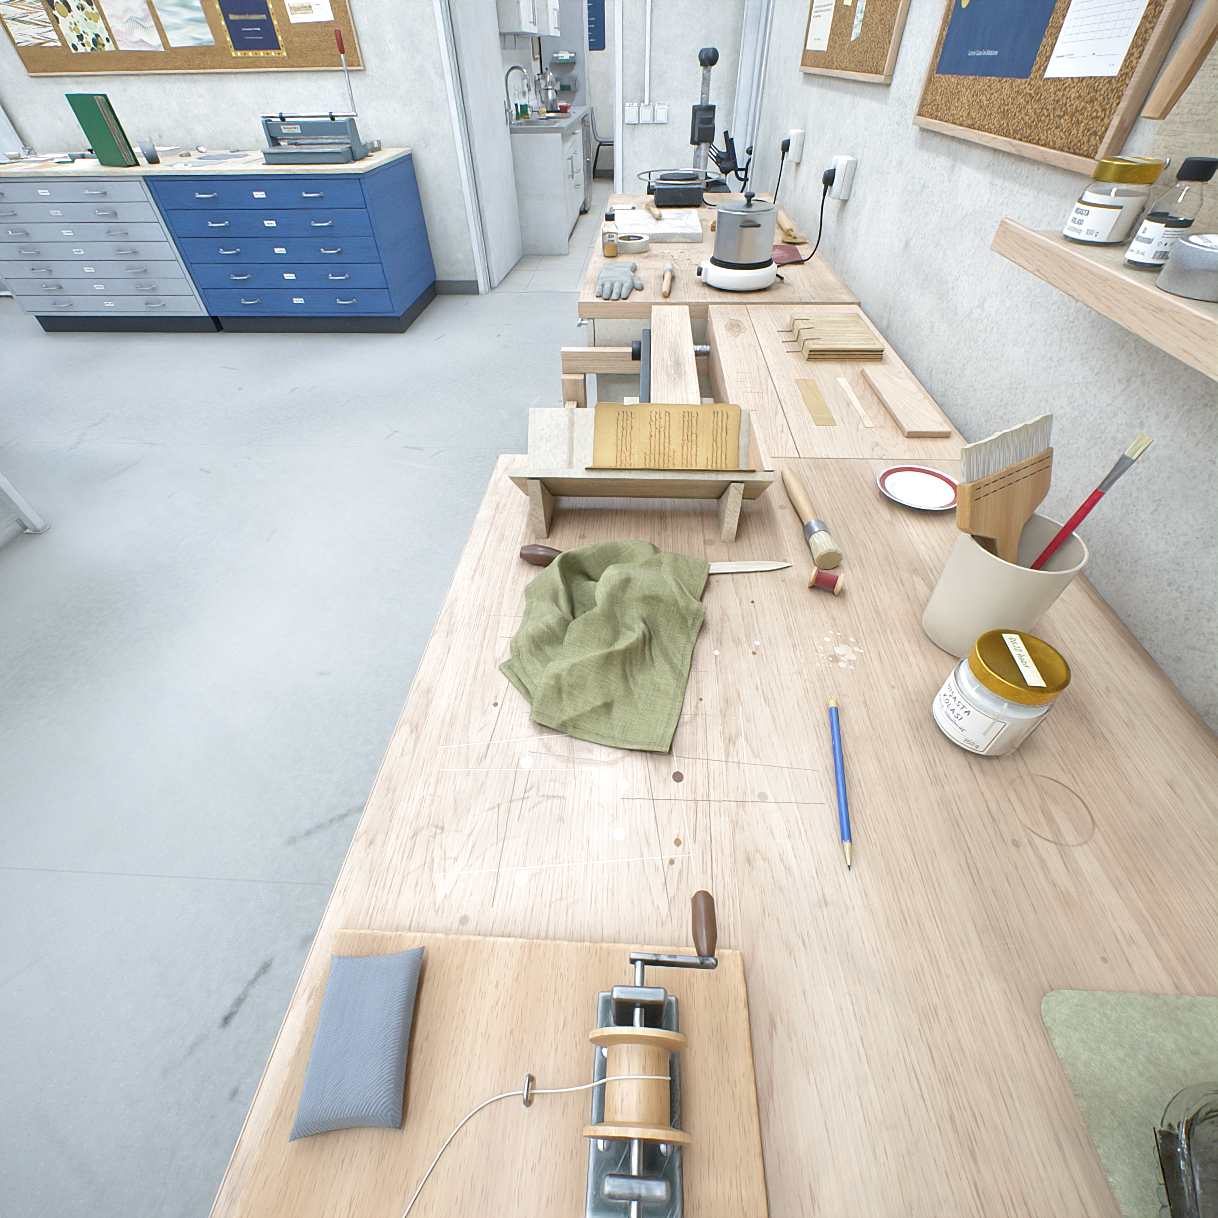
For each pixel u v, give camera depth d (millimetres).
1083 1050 350
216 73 3623
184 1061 1071
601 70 7635
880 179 1295
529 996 362
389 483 2507
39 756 1546
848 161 1444
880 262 1283
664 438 769
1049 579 488
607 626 568
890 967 386
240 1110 1020
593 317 1450
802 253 1725
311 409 3044
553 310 4151
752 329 1266
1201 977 380
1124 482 617
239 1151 326
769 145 2526
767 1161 320
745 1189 300
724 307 1376
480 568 692
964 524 500
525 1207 296
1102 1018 362
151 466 2641
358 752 1541
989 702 469
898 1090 341
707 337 1402
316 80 3622
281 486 2502
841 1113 334
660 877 431
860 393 1025
